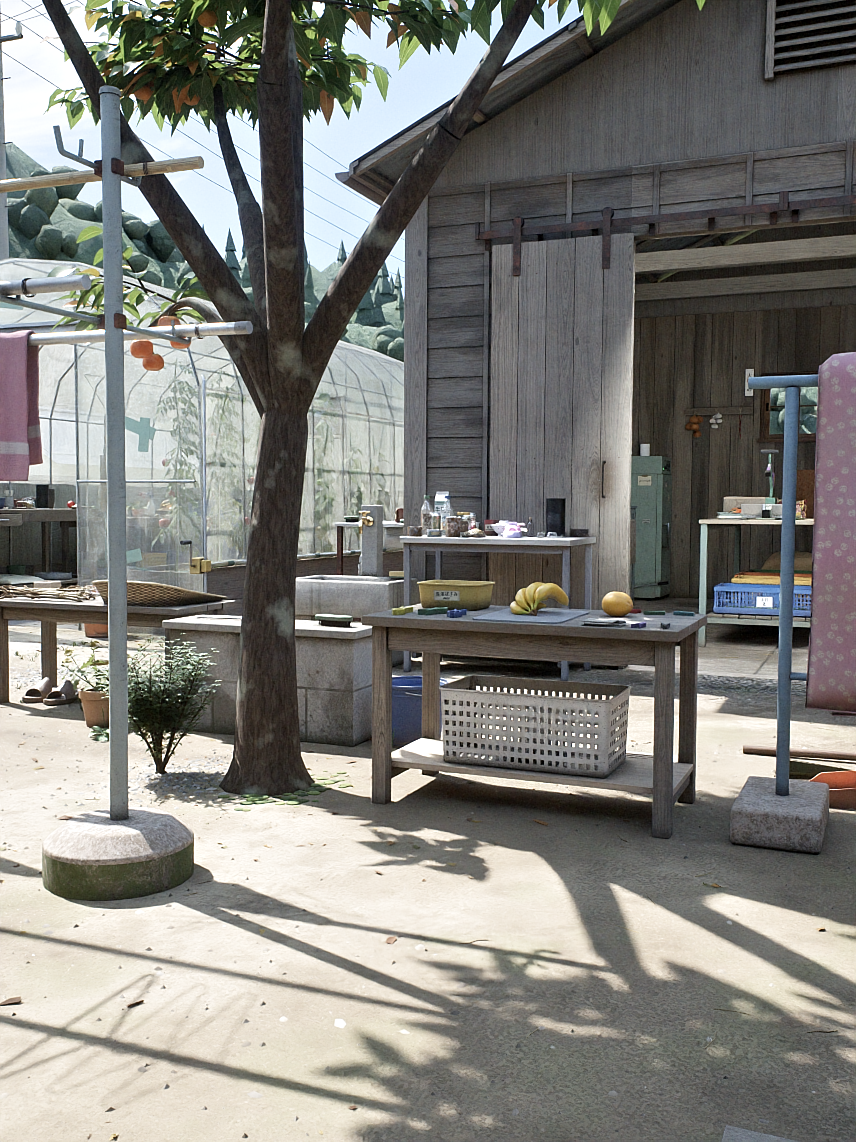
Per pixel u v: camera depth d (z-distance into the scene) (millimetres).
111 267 2529
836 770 3633
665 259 8061
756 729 4378
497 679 3457
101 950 2197
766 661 6270
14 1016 1920
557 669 5914
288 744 3409
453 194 6167
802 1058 1791
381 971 2101
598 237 5791
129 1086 1692
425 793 3379
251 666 3394
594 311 5819
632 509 9523
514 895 2509
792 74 5472
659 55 5708
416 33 3751
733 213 5542
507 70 5684
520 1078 1719
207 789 3409
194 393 8031
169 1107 1634
